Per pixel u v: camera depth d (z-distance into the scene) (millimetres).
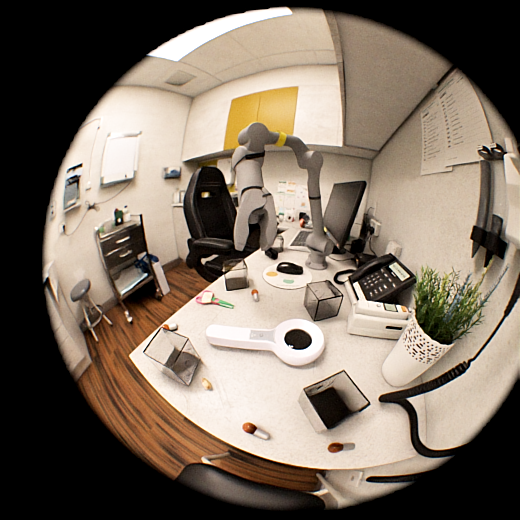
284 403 203
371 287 471
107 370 312
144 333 835
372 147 961
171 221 1707
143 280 1065
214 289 487
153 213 1383
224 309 412
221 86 964
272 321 397
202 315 373
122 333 704
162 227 1579
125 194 903
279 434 144
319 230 625
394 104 328
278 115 1076
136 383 426
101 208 632
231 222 1223
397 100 291
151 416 284
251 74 854
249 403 194
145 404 334
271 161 1612
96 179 437
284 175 1645
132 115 439
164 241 1659
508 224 52
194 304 405
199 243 746
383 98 318
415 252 441
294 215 1688
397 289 398
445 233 276
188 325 330
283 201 1770
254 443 121
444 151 224
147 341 239
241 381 233
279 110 1049
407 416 141
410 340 198
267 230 308
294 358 266
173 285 1523
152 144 968
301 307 460
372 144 897
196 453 211
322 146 1229
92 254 606
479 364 76
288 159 1557
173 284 1539
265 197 312
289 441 132
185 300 1350
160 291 1261
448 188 248
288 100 981
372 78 219
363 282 510
